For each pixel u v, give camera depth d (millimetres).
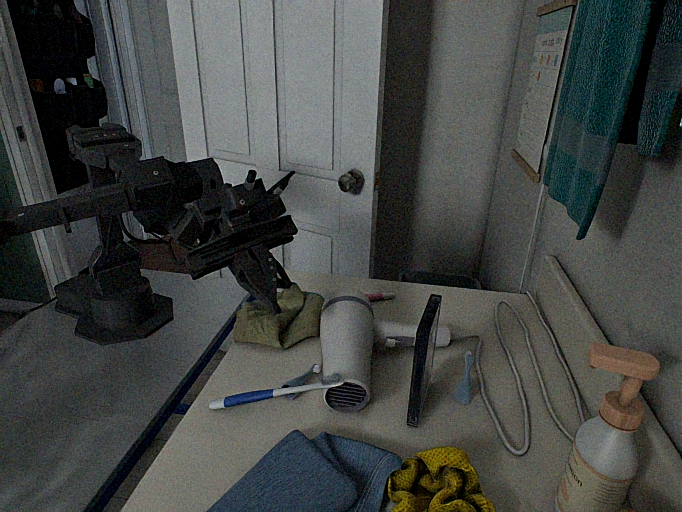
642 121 433
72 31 2334
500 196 1434
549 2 1058
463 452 478
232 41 1375
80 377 838
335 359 584
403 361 681
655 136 411
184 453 518
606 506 403
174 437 539
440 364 676
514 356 697
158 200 569
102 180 860
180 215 618
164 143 2986
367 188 1294
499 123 1501
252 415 574
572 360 658
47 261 2099
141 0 2631
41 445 694
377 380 640
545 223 926
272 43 1296
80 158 750
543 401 608
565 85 592
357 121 1235
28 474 647
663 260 486
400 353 699
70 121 2413
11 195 1983
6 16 1757
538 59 1085
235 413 576
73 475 647
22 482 635
